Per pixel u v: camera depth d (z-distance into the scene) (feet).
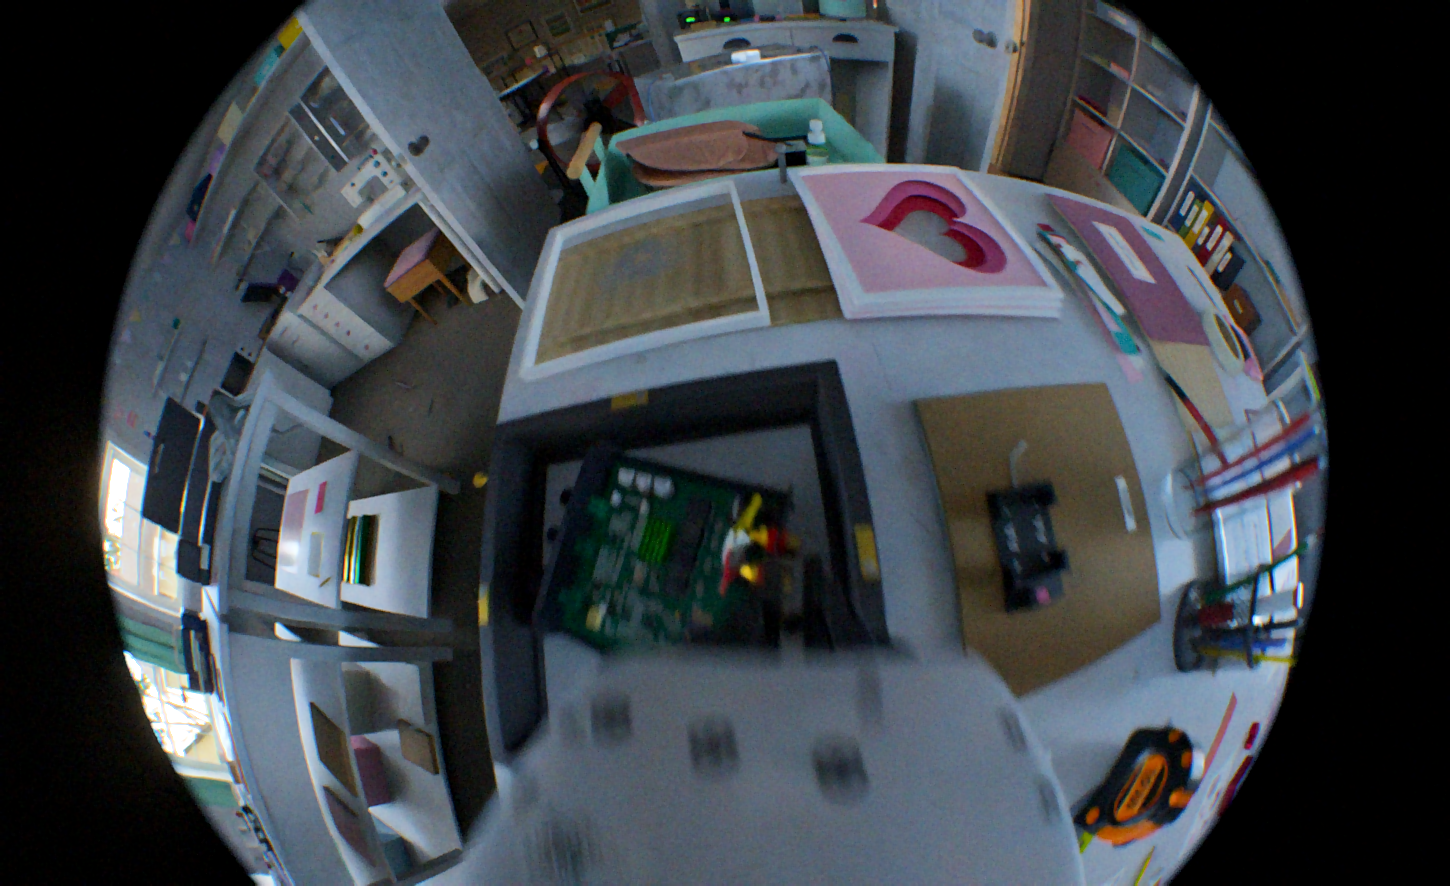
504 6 6.283
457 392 4.859
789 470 0.756
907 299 0.729
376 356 6.123
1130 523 0.506
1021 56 1.994
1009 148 3.978
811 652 0.368
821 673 0.231
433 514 3.718
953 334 0.782
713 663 0.257
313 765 1.582
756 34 2.354
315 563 2.378
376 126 1.584
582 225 1.116
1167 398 0.560
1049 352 0.710
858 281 0.762
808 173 0.967
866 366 0.799
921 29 1.859
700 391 0.683
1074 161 3.110
